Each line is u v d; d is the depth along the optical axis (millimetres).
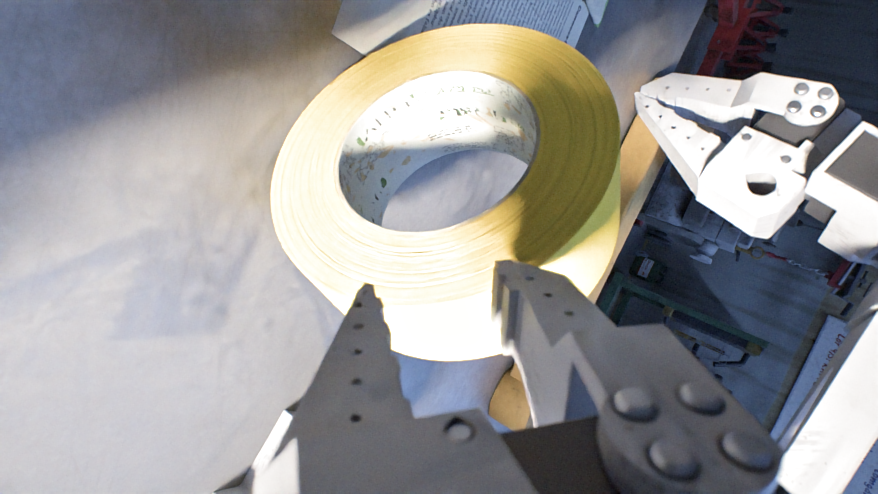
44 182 168
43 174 167
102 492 230
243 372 270
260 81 215
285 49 219
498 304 143
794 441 213
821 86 258
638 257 4262
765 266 4058
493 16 325
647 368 84
